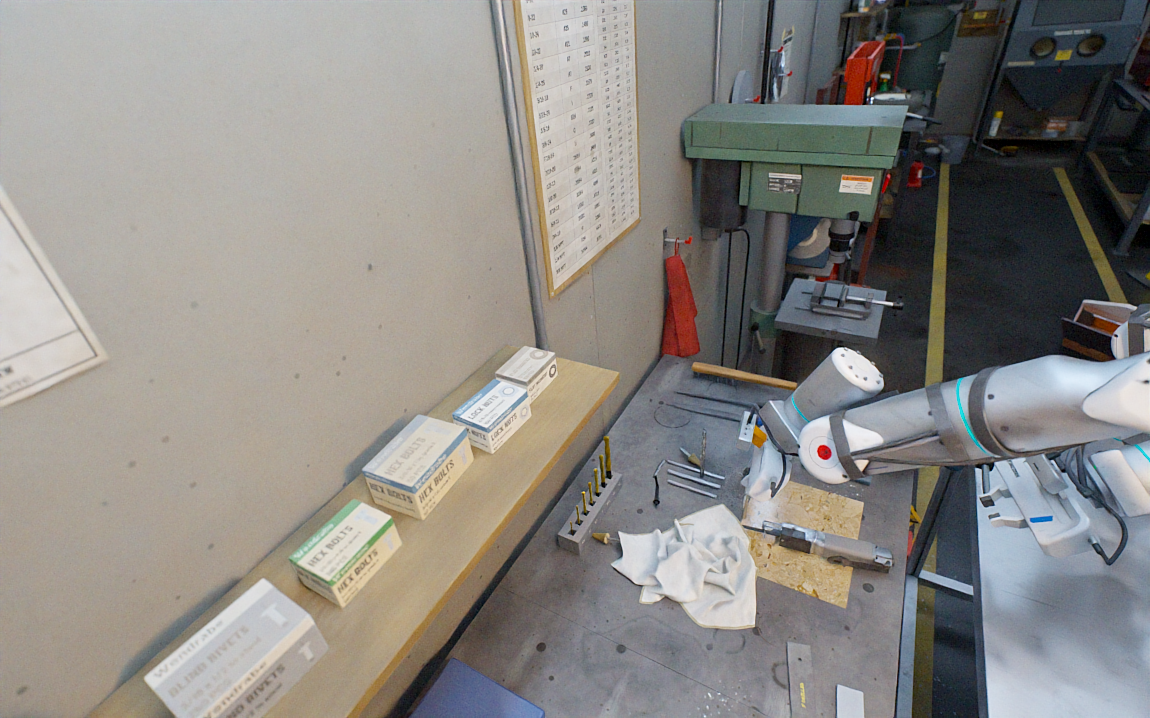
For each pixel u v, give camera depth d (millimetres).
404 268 790
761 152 1493
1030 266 3854
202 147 532
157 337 531
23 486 468
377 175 716
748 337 3172
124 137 478
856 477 807
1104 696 886
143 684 563
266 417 648
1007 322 3314
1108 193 4316
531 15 910
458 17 781
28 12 416
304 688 544
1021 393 653
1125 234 3824
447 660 1008
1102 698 883
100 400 501
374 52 675
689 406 1530
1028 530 1139
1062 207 4637
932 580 1856
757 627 1009
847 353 957
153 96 490
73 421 487
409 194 770
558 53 997
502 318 1025
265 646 519
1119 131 5865
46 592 497
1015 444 672
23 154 427
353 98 663
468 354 958
